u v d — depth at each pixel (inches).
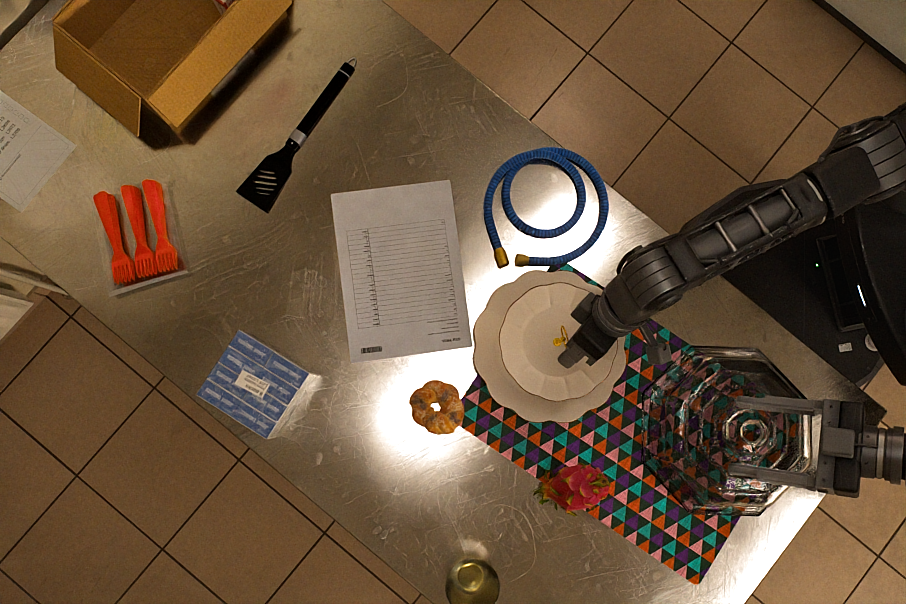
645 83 99.60
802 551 93.75
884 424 95.96
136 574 90.34
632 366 59.69
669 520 58.49
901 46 94.25
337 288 59.50
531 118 98.53
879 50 100.89
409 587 91.42
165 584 90.34
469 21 99.58
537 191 61.00
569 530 58.17
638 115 99.08
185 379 58.27
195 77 57.09
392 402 58.70
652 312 44.57
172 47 60.95
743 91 100.01
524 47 99.49
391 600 91.17
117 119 58.46
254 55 61.31
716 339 60.25
